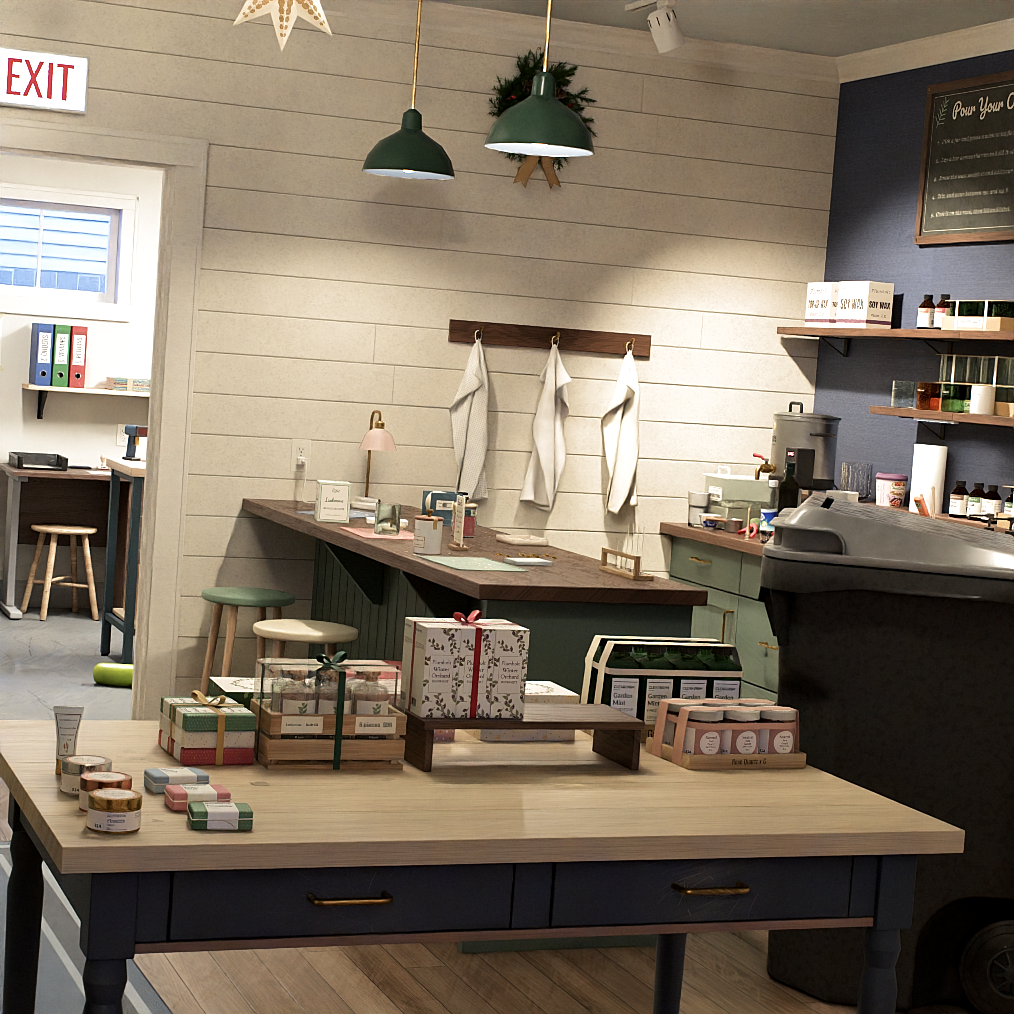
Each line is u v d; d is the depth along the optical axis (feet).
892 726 15.702
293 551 23.959
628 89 24.952
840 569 15.521
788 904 10.472
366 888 9.641
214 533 23.602
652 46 24.918
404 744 11.094
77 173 35.260
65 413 35.551
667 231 25.316
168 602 23.432
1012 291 22.362
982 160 22.897
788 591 15.622
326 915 9.581
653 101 25.084
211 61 23.105
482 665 11.225
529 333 24.718
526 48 24.435
